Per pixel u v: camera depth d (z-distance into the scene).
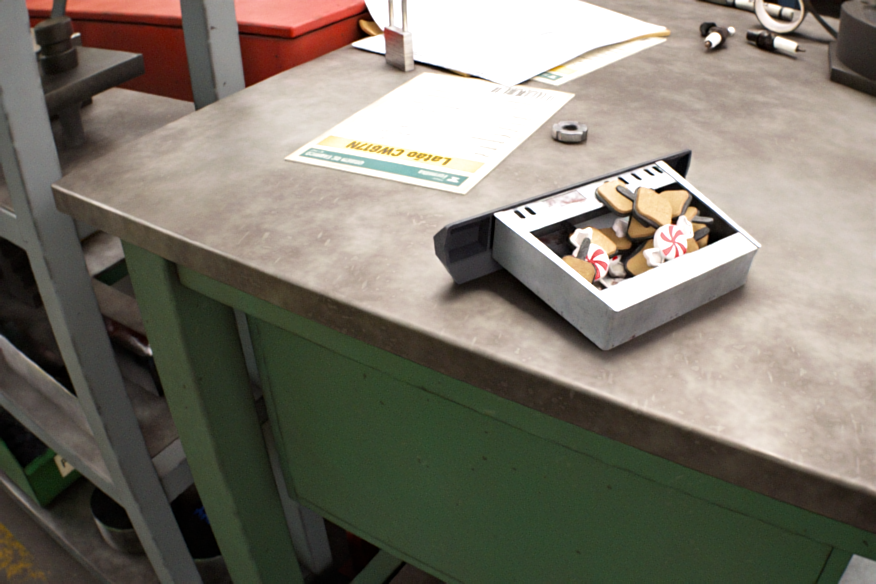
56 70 0.684
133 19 0.910
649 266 0.418
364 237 0.480
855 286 0.423
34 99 0.564
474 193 0.524
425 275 0.443
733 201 0.510
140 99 0.843
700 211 0.448
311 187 0.539
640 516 0.513
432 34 0.827
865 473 0.305
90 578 1.267
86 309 0.673
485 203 0.512
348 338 0.507
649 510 0.505
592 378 0.367
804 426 0.332
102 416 0.720
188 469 0.856
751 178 0.539
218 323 0.649
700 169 0.551
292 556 0.839
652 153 0.574
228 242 0.480
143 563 1.142
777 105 0.664
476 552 0.642
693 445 0.340
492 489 0.586
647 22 0.892
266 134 0.623
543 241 0.445
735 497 0.393
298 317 0.527
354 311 0.424
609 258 0.418
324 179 0.548
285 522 0.810
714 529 0.481
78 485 1.276
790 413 0.340
